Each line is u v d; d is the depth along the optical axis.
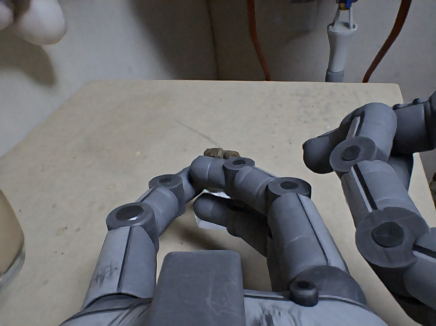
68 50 0.384
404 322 0.148
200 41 0.819
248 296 0.063
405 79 0.834
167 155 0.270
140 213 0.124
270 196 0.118
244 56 0.921
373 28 0.769
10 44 0.311
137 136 0.299
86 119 0.338
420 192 0.203
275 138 0.267
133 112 0.334
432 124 0.102
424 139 0.106
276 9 0.803
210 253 0.052
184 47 0.723
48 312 0.177
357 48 0.813
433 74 0.805
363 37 0.790
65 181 0.263
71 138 0.313
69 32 0.383
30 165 0.288
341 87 0.313
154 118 0.319
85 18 0.407
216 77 0.986
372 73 0.848
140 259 0.101
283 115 0.291
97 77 0.441
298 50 0.862
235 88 0.342
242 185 0.133
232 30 0.876
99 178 0.260
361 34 0.786
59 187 0.258
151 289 0.095
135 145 0.288
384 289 0.161
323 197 0.212
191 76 0.783
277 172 0.236
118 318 0.062
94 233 0.216
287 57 0.885
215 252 0.052
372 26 0.767
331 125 0.269
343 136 0.123
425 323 0.088
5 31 0.305
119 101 0.358
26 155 0.301
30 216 0.238
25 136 0.330
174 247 0.198
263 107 0.306
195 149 0.271
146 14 0.550
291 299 0.062
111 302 0.070
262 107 0.306
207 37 0.869
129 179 0.254
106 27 0.449
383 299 0.157
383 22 0.754
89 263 0.198
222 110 0.312
